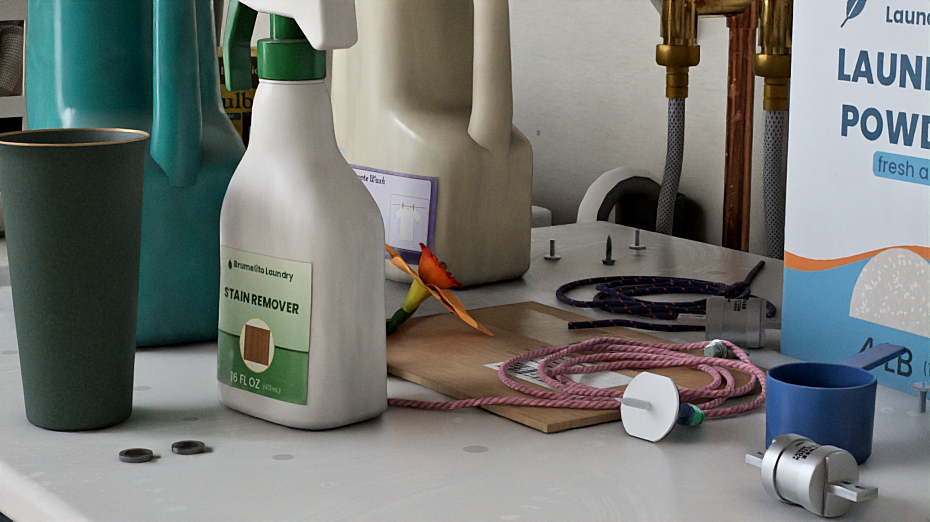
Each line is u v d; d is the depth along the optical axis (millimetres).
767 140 1373
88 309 878
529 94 1791
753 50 1487
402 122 1239
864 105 987
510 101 1227
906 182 965
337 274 882
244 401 920
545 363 1003
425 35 1252
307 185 885
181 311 1060
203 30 1098
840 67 1000
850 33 991
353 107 1274
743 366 984
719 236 1588
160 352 1056
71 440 879
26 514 809
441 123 1237
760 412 938
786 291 1055
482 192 1228
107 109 1070
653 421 884
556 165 1767
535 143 1791
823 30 1009
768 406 856
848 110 998
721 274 1298
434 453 862
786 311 1057
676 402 876
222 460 849
